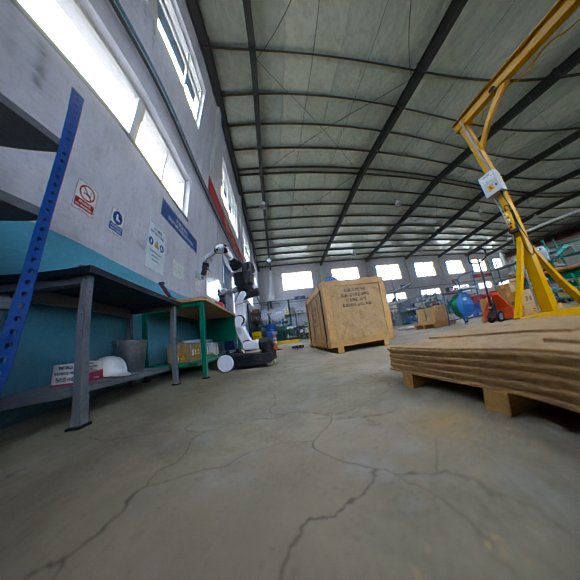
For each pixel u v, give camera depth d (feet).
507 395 1.395
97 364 3.327
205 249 15.367
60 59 4.025
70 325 3.708
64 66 4.056
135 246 6.580
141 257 6.957
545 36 5.105
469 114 6.814
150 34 7.409
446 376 2.183
